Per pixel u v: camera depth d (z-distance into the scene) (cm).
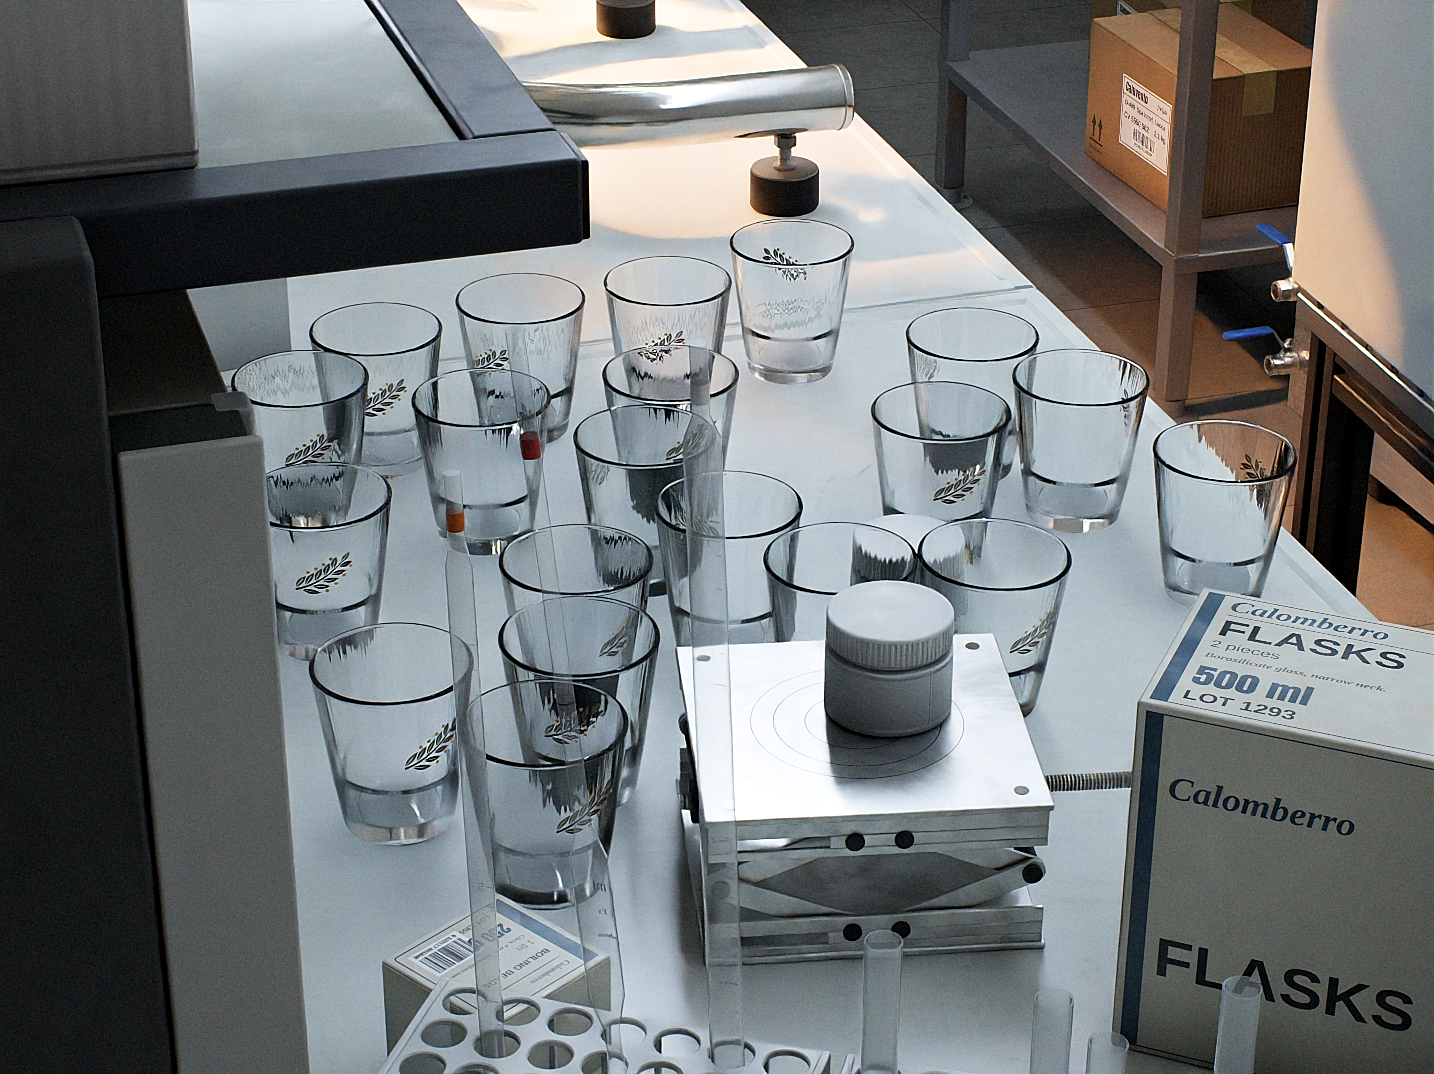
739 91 233.8
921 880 157.2
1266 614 143.7
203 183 80.7
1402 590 373.4
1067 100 457.8
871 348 216.8
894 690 152.6
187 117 81.8
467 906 155.7
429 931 153.8
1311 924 138.3
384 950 152.3
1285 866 137.5
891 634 152.1
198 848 84.8
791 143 238.1
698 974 150.6
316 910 155.4
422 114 86.6
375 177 81.1
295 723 171.5
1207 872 139.2
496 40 276.4
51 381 77.4
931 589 156.1
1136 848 140.1
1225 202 416.1
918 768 151.6
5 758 81.7
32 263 75.9
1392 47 219.7
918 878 157.4
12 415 77.4
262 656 82.8
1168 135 412.9
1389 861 135.3
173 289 80.5
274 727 83.8
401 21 92.7
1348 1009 139.5
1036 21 566.9
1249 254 406.9
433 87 87.9
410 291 225.6
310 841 161.0
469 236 82.4
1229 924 140.0
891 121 519.1
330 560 173.1
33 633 80.3
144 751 83.3
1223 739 135.9
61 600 80.2
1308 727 134.7
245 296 211.3
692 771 158.8
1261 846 137.5
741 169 247.9
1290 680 138.3
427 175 81.3
